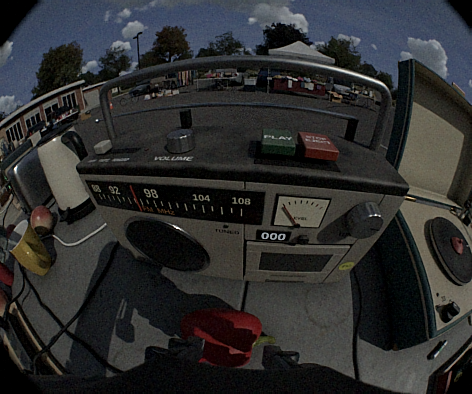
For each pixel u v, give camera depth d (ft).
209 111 13.630
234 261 0.660
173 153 0.448
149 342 0.510
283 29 68.500
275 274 0.689
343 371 0.390
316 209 0.437
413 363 0.255
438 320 0.232
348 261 0.601
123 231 0.649
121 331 0.516
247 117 11.839
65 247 0.810
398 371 0.268
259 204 0.448
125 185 0.461
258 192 0.424
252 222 0.494
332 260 0.589
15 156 0.895
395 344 0.374
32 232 0.535
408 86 0.533
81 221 1.021
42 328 0.297
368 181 0.367
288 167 0.390
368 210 0.384
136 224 0.589
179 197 0.465
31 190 0.901
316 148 0.366
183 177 0.424
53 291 0.533
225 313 0.481
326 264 0.610
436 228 0.539
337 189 0.396
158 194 0.467
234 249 0.603
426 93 0.559
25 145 1.060
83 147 0.831
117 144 0.543
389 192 0.371
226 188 0.430
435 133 0.656
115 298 0.642
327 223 0.473
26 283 0.451
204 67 0.419
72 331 0.406
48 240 0.814
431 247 0.502
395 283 0.587
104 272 0.731
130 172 0.429
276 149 0.380
